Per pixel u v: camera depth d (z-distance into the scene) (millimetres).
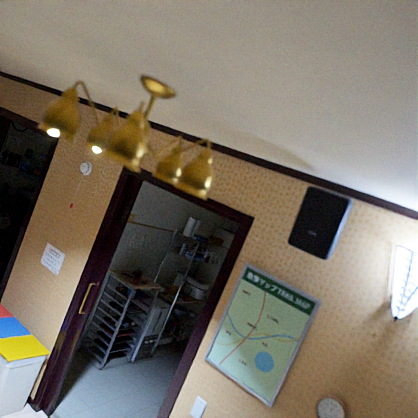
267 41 713
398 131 878
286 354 1963
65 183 3057
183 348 5208
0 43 2054
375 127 917
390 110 782
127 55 1225
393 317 1741
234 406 2096
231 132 1774
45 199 3169
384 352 1744
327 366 1867
